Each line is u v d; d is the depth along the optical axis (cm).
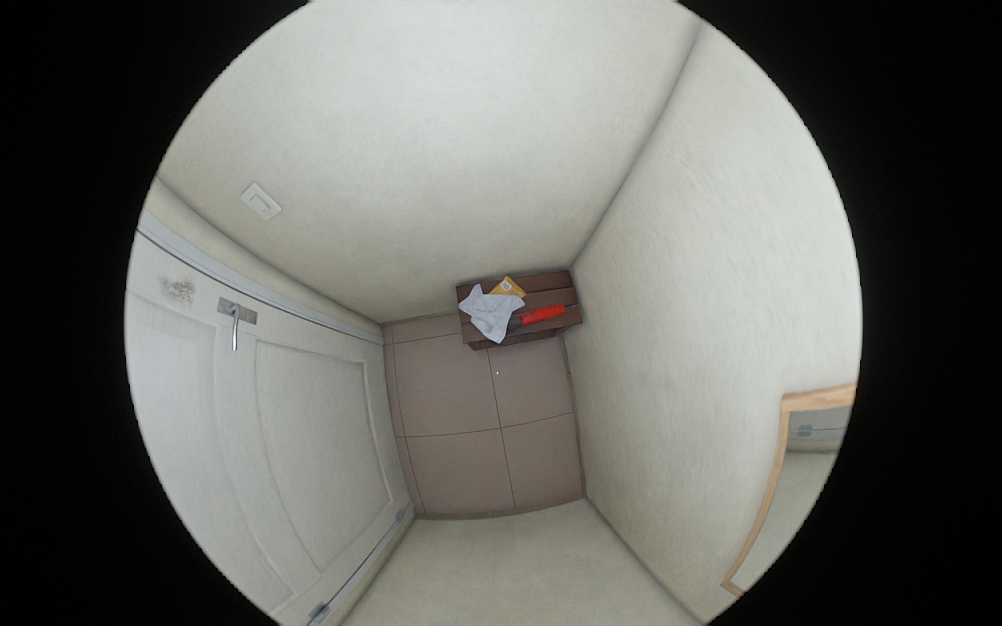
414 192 40.6
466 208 49.6
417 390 120.8
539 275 92.0
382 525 63.4
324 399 63.9
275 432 35.1
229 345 25.2
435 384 121.7
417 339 128.4
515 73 17.2
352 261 58.7
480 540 72.8
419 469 108.2
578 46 10.5
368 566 36.9
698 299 29.4
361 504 59.2
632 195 41.3
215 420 15.0
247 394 28.7
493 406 118.4
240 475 15.4
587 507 84.6
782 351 9.9
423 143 28.9
